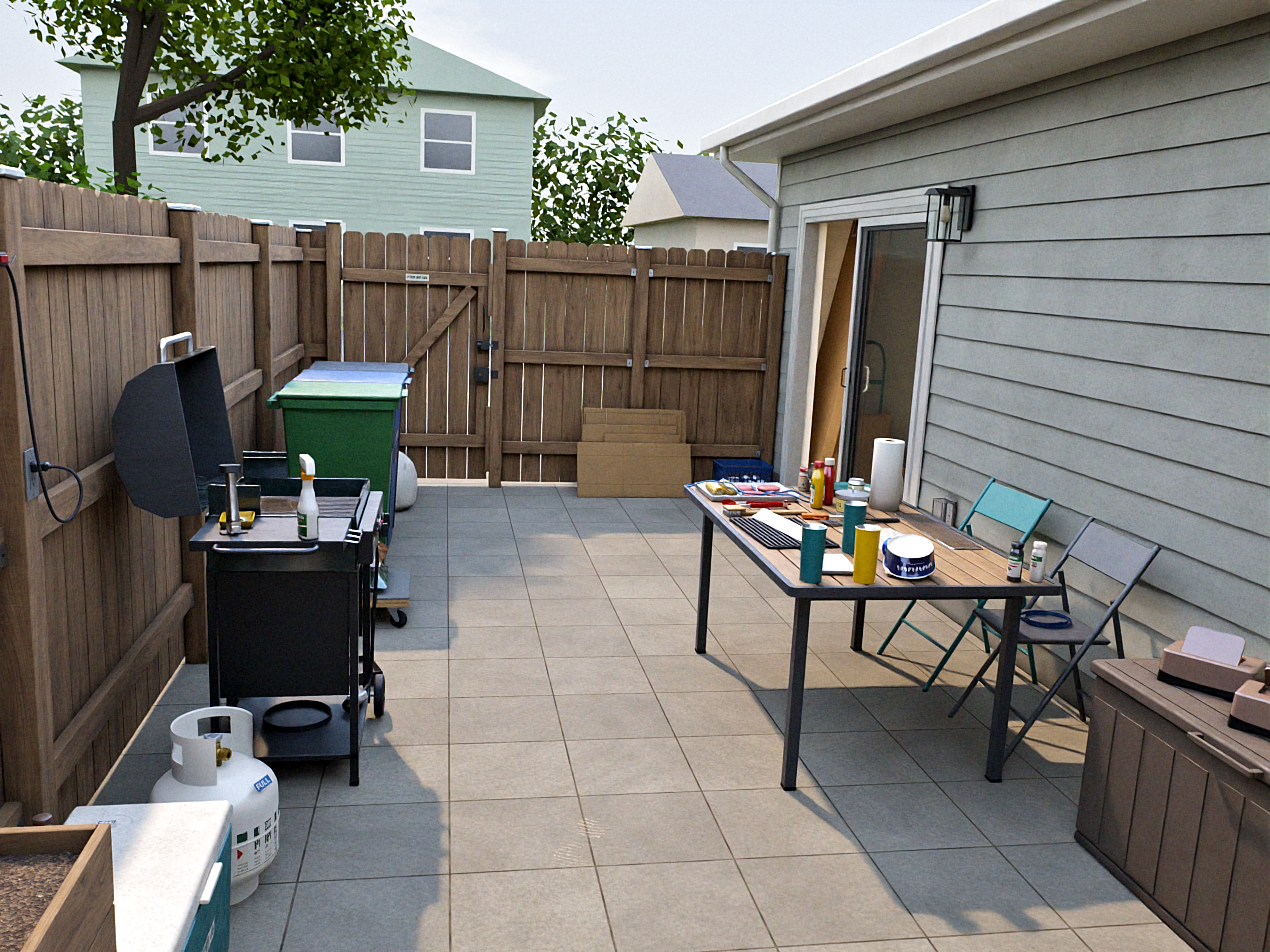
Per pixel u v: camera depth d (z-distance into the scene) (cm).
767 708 410.5
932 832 324.3
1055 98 446.2
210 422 360.7
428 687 415.5
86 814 240.2
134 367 353.3
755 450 817.6
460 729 379.8
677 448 782.1
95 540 315.7
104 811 241.8
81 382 301.9
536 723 387.6
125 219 341.6
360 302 750.3
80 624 304.0
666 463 779.4
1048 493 446.1
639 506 745.9
